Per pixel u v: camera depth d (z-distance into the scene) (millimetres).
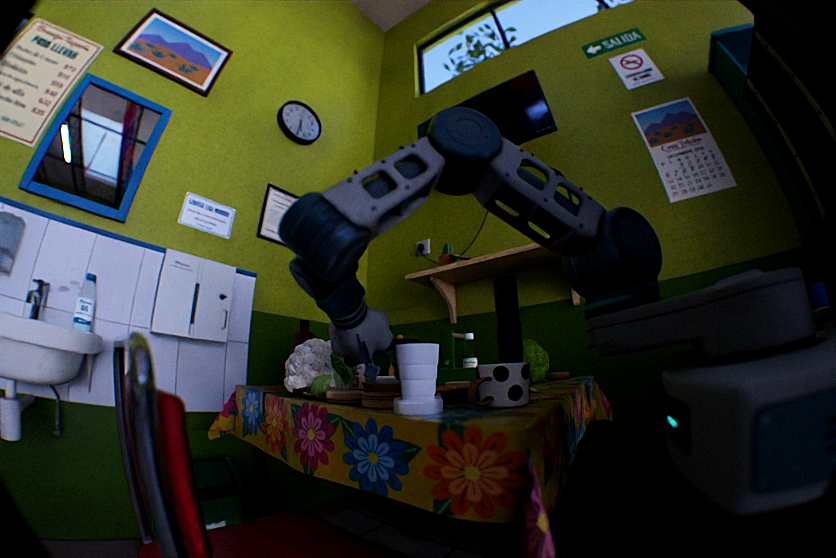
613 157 1074
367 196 307
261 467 659
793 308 138
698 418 132
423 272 1288
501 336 566
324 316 1526
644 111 1001
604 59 1158
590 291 382
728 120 751
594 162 1126
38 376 334
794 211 547
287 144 1523
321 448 444
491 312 1281
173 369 874
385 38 2684
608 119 1111
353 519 1186
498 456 279
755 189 672
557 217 338
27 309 474
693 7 831
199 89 1088
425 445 334
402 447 354
